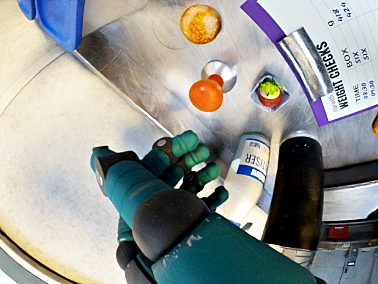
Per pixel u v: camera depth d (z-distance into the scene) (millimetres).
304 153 191
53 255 102
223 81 193
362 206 167
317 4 57
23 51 94
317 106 158
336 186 198
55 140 155
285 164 211
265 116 232
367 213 169
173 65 228
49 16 58
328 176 226
